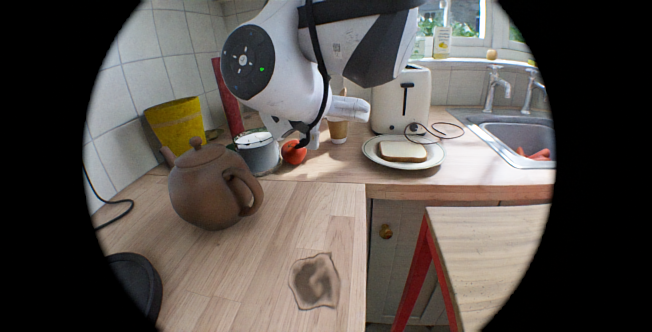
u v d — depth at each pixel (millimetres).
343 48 200
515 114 714
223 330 198
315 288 239
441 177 413
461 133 599
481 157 466
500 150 481
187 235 330
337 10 182
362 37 186
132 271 245
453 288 208
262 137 496
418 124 568
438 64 796
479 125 696
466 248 249
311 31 196
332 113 371
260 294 236
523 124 676
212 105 834
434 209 321
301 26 208
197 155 298
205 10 747
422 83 521
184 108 497
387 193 425
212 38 806
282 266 270
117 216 380
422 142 531
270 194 416
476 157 468
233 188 306
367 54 190
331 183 431
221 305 224
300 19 203
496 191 376
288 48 196
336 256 277
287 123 332
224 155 319
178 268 271
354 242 295
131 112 499
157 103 581
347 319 204
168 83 616
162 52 581
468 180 394
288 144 503
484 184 377
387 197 429
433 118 735
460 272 222
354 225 324
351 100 359
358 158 517
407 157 462
